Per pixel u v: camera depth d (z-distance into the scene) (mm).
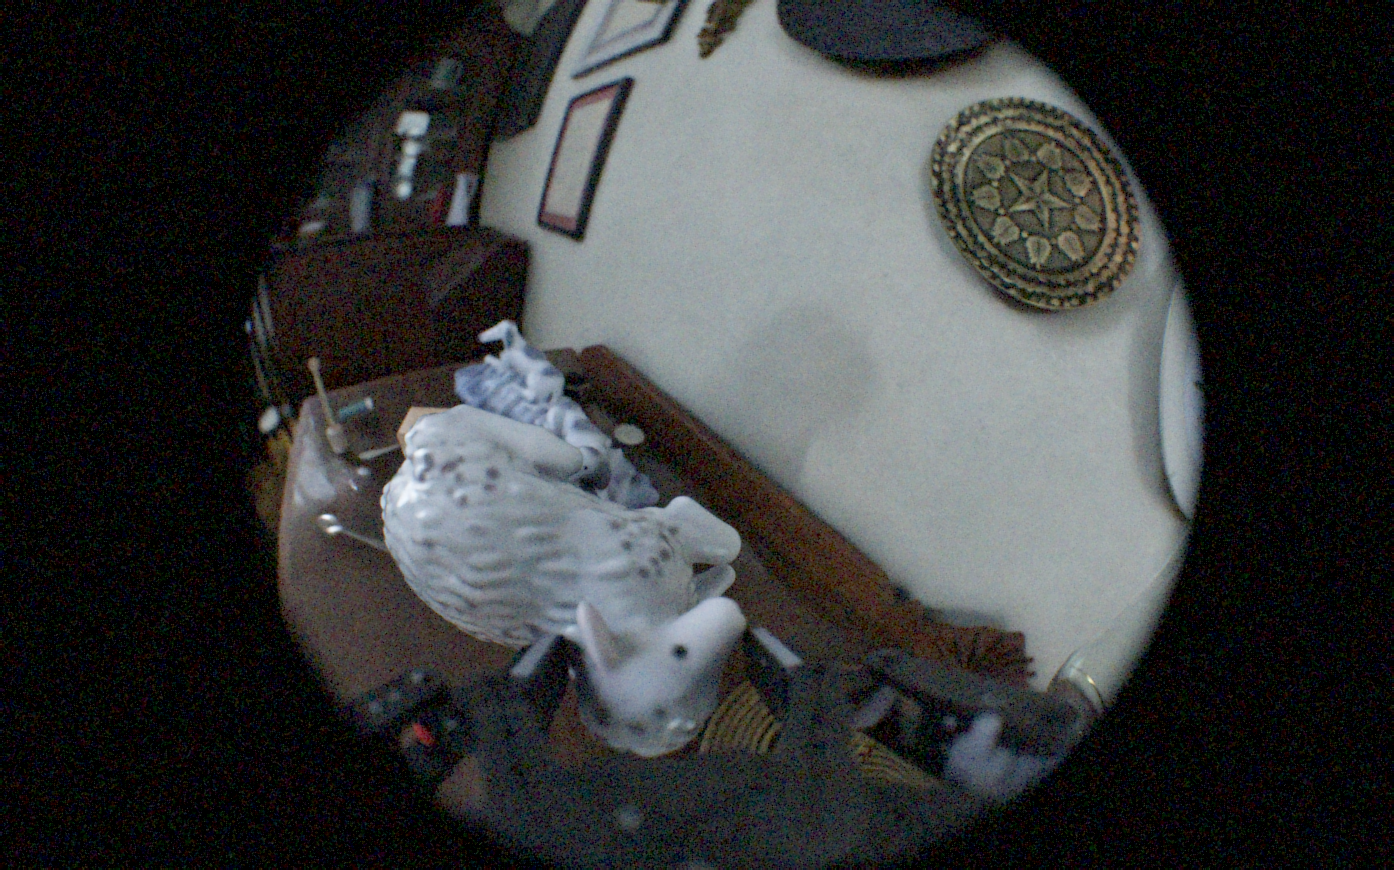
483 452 111
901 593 294
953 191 172
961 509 241
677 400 446
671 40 280
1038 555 191
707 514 164
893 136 192
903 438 269
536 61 511
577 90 450
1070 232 122
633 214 420
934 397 243
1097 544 147
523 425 133
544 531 105
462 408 121
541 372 324
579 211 480
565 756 116
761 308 332
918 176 194
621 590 104
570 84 463
